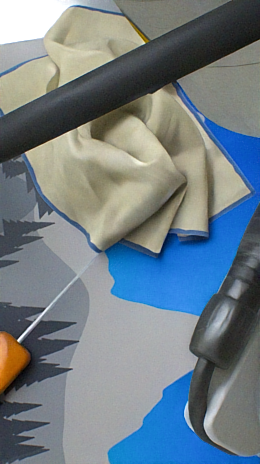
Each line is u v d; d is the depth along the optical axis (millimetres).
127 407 469
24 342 485
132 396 471
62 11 586
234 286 117
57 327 489
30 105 92
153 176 471
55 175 509
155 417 466
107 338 486
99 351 483
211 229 513
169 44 84
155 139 488
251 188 523
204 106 125
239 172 528
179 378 476
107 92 88
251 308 115
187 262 505
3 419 466
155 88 89
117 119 533
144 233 505
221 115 122
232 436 121
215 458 456
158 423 465
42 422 465
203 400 114
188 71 87
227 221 515
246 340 114
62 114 90
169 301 495
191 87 121
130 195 481
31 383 475
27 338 486
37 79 548
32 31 579
